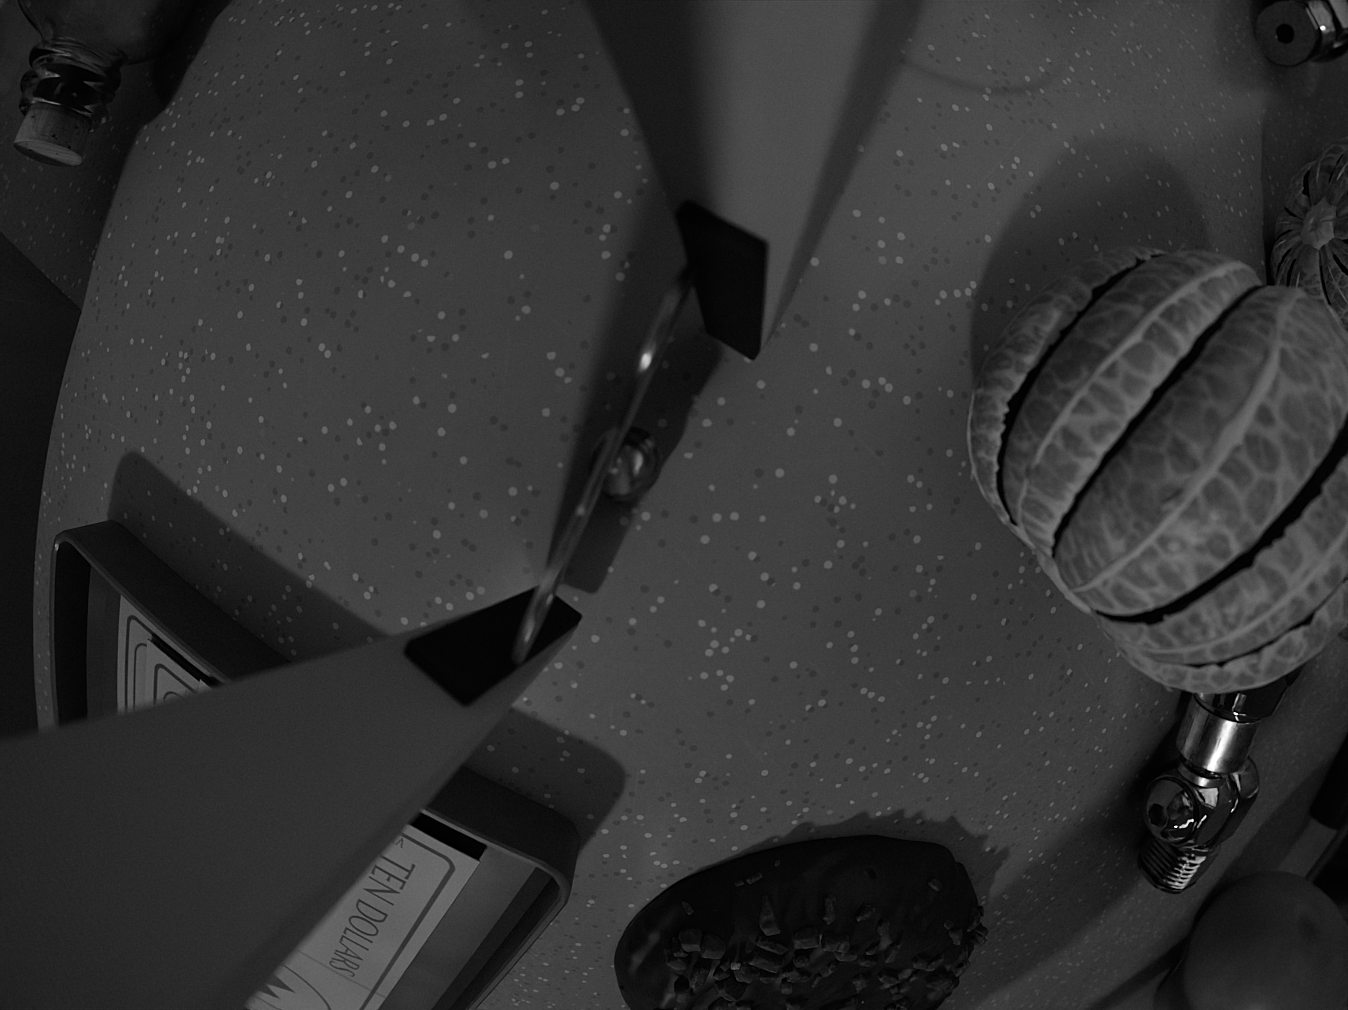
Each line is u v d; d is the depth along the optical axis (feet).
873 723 0.271
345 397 0.240
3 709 0.231
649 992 0.258
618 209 0.229
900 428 0.246
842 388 0.243
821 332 0.239
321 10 0.201
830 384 0.243
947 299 0.236
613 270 0.234
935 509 0.253
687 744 0.271
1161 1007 0.330
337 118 0.216
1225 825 0.222
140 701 0.251
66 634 0.220
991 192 0.227
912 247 0.232
